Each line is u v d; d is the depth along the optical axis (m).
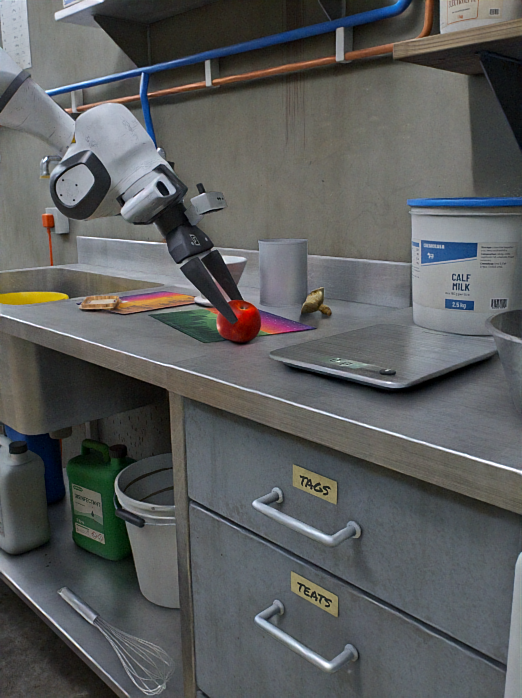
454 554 0.584
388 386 0.668
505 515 0.540
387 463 0.588
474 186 1.136
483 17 0.913
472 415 0.619
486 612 0.569
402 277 1.259
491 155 1.105
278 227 1.496
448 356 0.764
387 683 0.672
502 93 0.969
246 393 0.715
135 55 1.704
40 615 1.466
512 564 0.543
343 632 0.706
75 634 1.378
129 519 1.386
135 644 1.345
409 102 1.200
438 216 0.933
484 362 0.804
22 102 1.015
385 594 0.652
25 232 2.457
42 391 1.444
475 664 0.587
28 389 1.432
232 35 1.497
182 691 1.217
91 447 1.665
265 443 0.746
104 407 1.564
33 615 1.758
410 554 0.620
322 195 1.386
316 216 1.408
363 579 0.670
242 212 1.575
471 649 0.593
